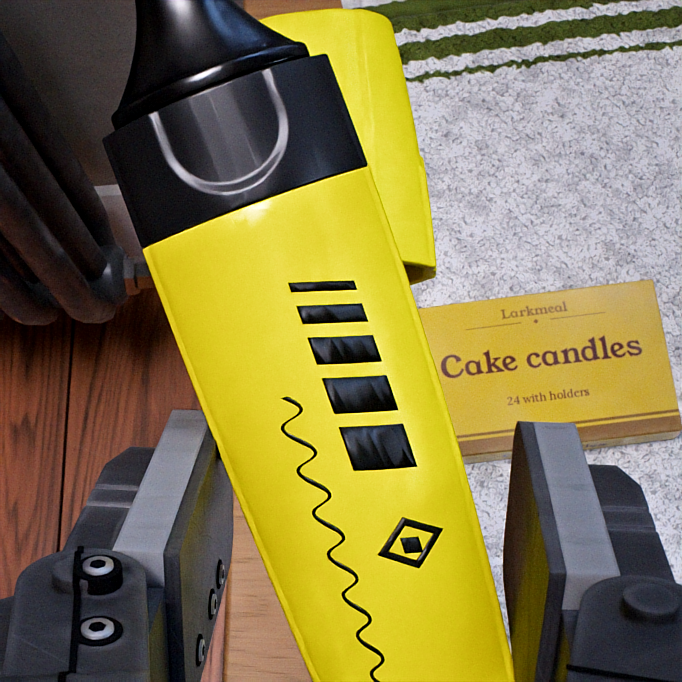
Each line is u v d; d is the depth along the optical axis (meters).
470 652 0.129
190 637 0.121
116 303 0.872
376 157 0.139
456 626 0.129
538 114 0.454
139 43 0.127
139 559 0.113
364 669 0.131
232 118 0.121
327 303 0.123
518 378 0.420
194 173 0.124
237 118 0.121
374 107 0.141
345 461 0.126
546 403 0.415
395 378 0.125
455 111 0.463
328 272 0.123
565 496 0.116
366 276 0.124
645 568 0.110
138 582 0.106
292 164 0.122
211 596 0.133
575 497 0.116
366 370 0.124
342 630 0.131
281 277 0.123
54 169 0.765
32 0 0.673
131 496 0.131
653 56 0.447
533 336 0.421
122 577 0.106
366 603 0.129
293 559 0.131
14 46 0.724
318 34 0.143
